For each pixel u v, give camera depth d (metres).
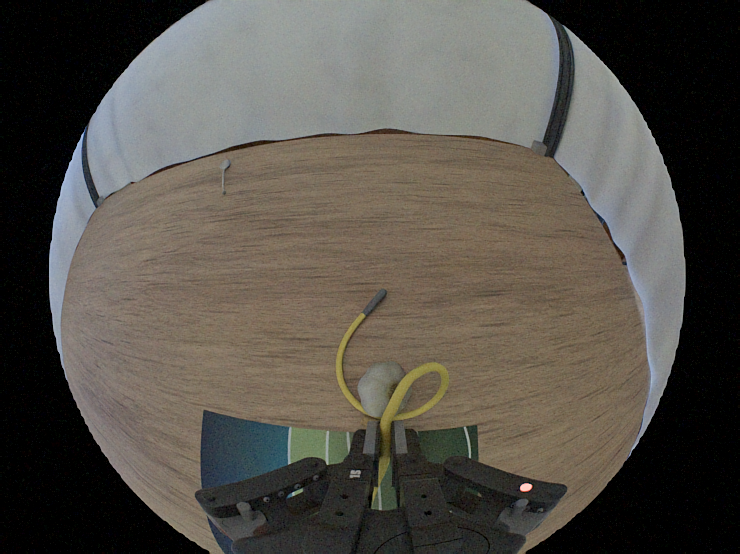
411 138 0.493
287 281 0.299
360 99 0.445
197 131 0.458
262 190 0.404
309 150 0.473
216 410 0.212
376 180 0.405
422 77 0.401
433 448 0.193
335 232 0.341
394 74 0.412
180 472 0.160
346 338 0.252
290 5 0.248
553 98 0.374
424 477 0.075
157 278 0.308
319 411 0.217
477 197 0.380
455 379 0.230
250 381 0.232
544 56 0.283
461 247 0.322
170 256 0.331
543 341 0.244
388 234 0.336
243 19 0.246
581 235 0.337
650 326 0.209
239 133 0.500
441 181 0.403
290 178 0.419
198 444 0.187
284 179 0.418
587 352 0.228
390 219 0.352
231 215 0.373
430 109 0.459
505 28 0.261
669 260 0.150
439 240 0.329
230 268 0.313
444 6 0.250
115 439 0.146
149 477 0.134
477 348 0.247
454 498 0.074
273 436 0.201
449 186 0.395
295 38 0.325
